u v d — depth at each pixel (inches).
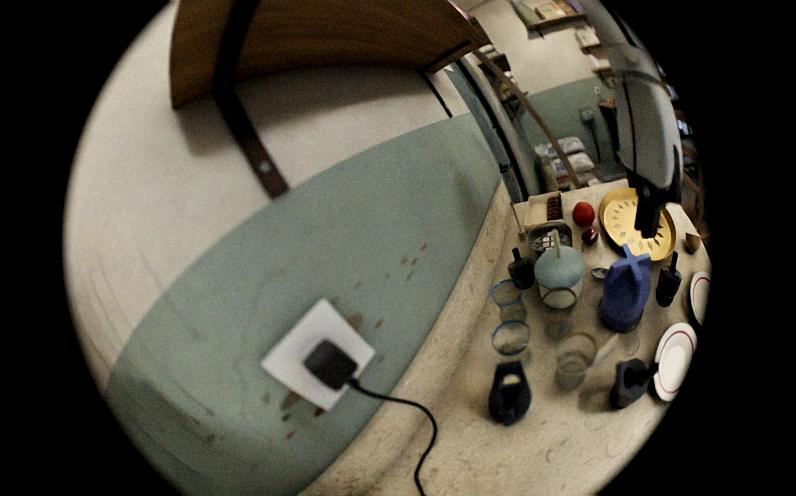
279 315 6.10
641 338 3.56
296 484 3.96
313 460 5.10
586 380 5.14
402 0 4.62
